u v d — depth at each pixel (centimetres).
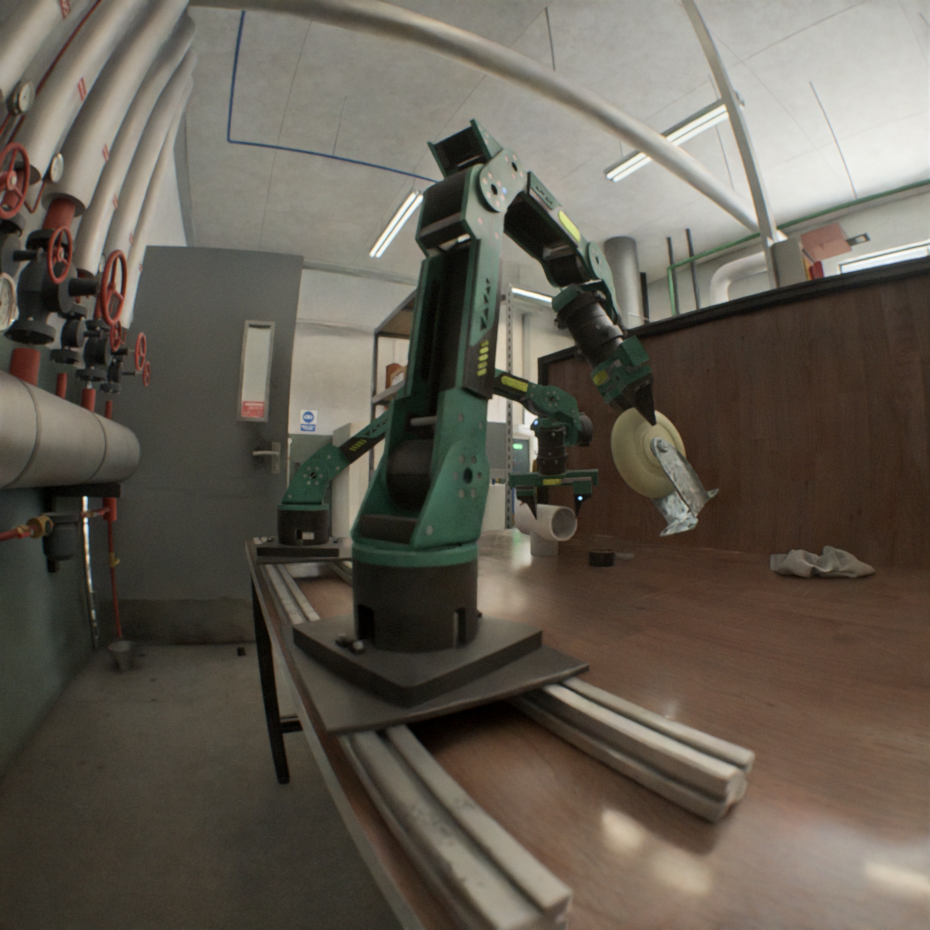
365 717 21.9
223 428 206.3
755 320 90.4
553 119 267.4
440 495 30.3
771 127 229.6
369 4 109.5
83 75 51.6
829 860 11.0
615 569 81.2
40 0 22.5
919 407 59.0
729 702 28.0
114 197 102.0
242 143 206.0
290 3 98.7
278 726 104.5
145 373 158.3
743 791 17.0
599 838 16.1
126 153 101.0
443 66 215.9
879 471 66.8
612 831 16.5
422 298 37.0
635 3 152.1
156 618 186.8
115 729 108.0
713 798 16.4
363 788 20.0
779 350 85.7
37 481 78.7
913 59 110.5
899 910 6.5
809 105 193.9
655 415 56.6
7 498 95.6
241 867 67.9
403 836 15.4
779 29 140.4
